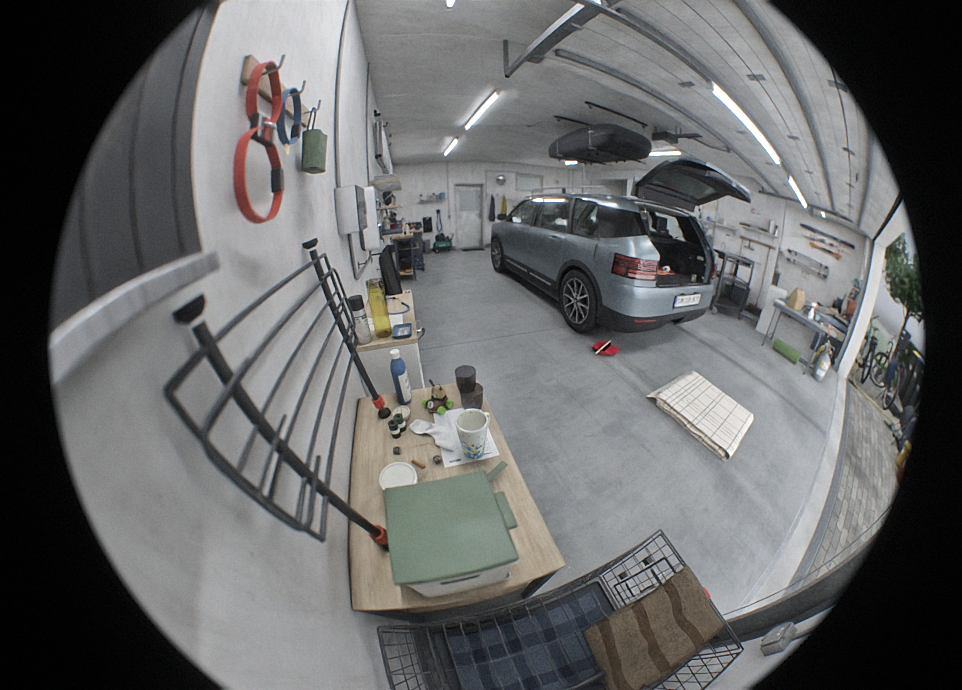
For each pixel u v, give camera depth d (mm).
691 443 1378
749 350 2358
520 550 480
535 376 2169
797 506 625
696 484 1099
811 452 883
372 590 368
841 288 2011
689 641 183
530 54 966
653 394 1827
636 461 1344
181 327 163
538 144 4476
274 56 204
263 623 104
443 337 2792
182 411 127
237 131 208
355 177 1257
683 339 2665
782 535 543
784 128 629
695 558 716
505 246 4467
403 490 433
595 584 747
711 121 1221
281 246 445
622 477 1262
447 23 855
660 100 1245
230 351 262
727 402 1544
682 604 284
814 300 2875
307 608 202
